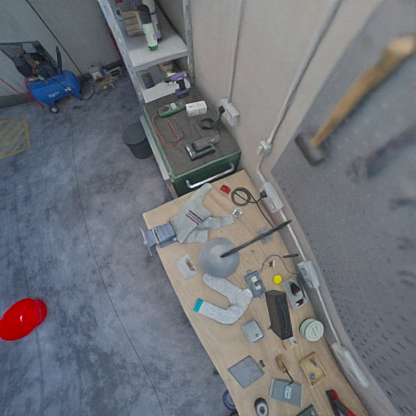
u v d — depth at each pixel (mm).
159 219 1168
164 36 1046
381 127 308
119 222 2026
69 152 2278
